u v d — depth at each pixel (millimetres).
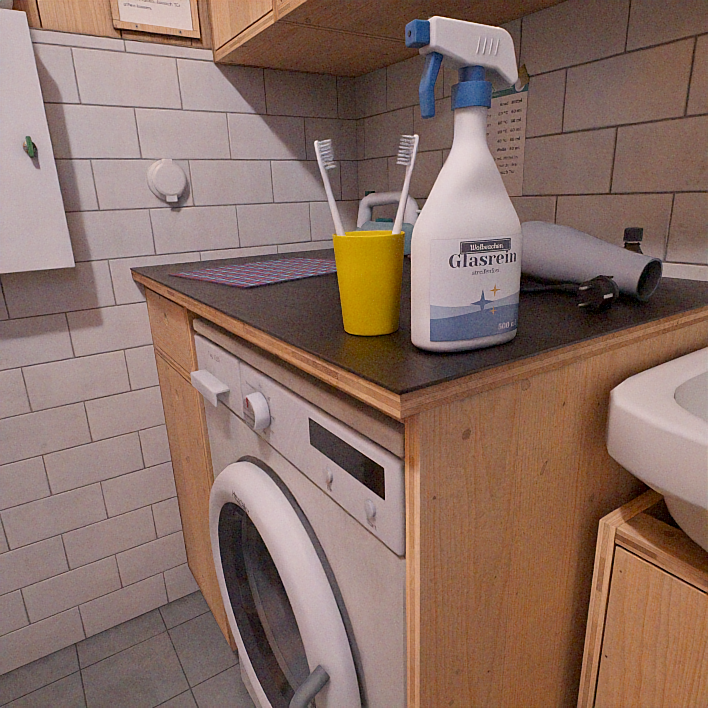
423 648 476
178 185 1155
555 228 713
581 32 843
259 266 1078
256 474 725
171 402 1179
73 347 1138
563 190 924
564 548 579
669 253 796
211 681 1178
